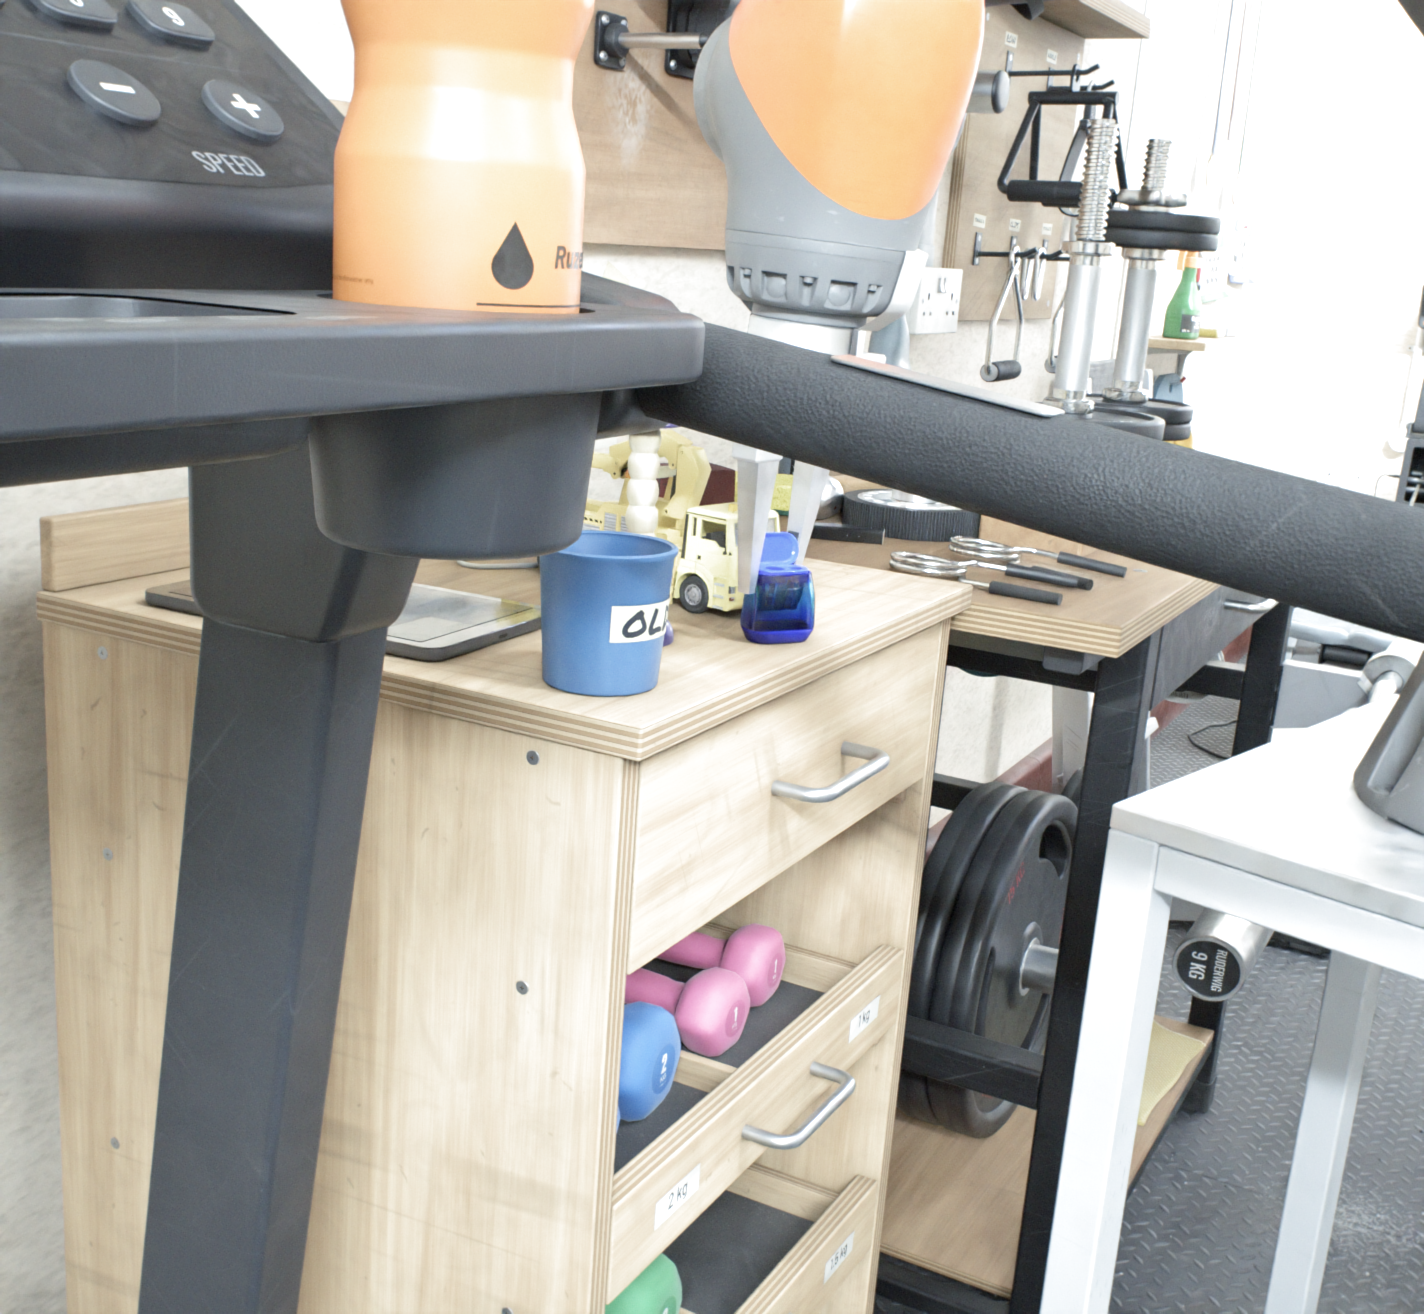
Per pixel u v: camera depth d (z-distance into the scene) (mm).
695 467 998
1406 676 1972
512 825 810
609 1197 846
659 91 1475
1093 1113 985
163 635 898
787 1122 1051
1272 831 916
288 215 511
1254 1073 2257
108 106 478
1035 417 522
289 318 373
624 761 773
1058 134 2465
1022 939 1687
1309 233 4564
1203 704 4170
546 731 784
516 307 469
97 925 980
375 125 458
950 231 2183
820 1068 1066
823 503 1466
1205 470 496
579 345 457
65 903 991
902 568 1226
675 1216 924
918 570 1219
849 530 1381
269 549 671
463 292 462
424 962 857
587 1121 824
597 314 483
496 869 821
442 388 407
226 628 700
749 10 832
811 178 828
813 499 950
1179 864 923
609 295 578
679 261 1596
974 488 526
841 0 793
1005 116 2254
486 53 451
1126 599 1219
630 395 580
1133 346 1558
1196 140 3270
